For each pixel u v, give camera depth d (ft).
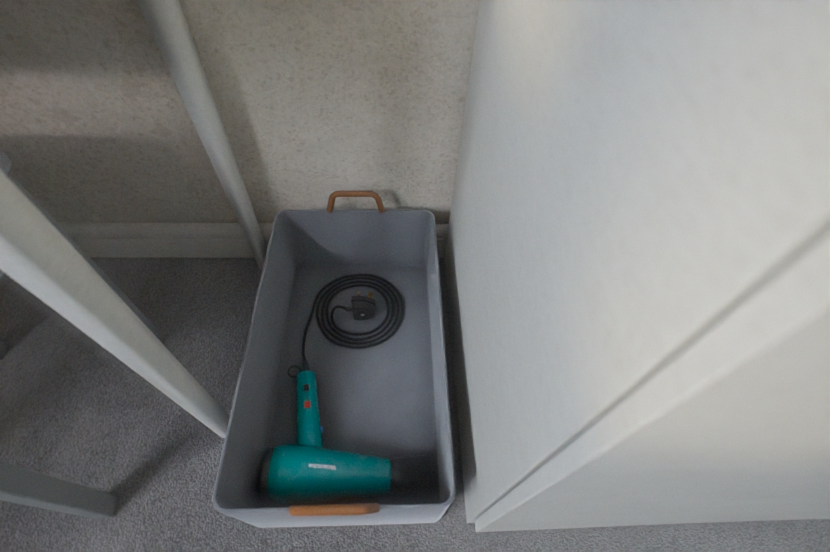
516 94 1.225
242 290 2.903
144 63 1.967
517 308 1.233
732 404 0.546
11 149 2.323
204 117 2.002
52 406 2.383
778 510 1.642
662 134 0.551
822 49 0.343
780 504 1.479
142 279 2.920
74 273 1.141
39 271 1.051
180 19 1.701
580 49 0.794
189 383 1.799
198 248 2.973
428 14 1.840
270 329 2.411
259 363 2.211
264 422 2.285
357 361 2.616
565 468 0.892
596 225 0.739
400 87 2.114
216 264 3.024
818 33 0.346
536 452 1.062
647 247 0.587
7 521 2.050
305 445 2.112
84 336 2.647
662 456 0.782
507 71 1.321
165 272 2.964
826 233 0.358
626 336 0.643
